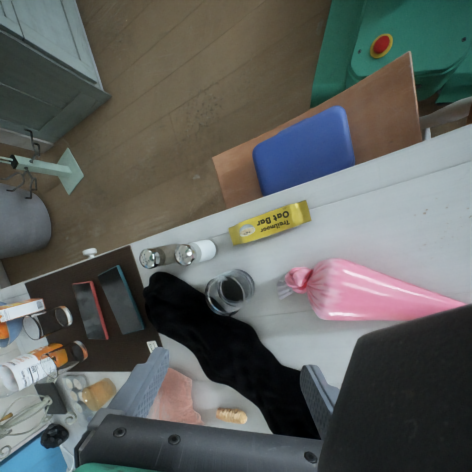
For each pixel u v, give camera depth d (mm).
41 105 1217
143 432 91
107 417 97
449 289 305
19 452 1162
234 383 443
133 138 1286
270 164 568
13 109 1211
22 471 1162
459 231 288
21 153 1689
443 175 281
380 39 627
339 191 327
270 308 412
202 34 1022
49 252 1846
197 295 448
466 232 285
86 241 1642
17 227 1531
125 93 1239
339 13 733
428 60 609
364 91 518
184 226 441
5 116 1242
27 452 1187
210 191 1183
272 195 365
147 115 1219
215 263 434
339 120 493
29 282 703
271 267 394
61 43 1050
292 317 400
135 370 149
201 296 448
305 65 903
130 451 83
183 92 1115
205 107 1091
